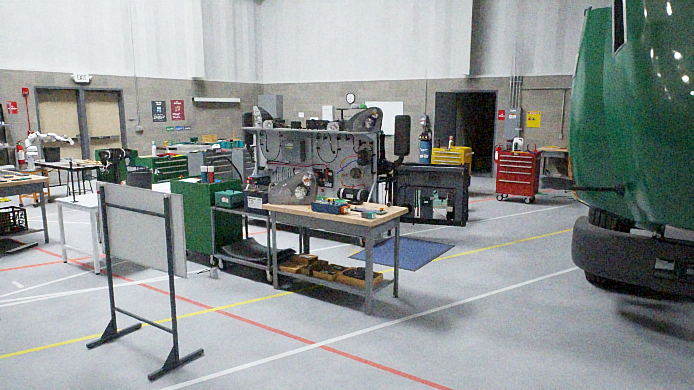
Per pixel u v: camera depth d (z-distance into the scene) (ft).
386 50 44.376
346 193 21.344
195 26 43.254
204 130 46.781
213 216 17.111
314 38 48.694
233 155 30.937
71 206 17.235
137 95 40.617
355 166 21.596
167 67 43.259
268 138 24.343
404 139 20.417
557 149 35.147
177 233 10.460
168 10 42.720
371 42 45.121
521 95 37.981
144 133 41.519
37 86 34.229
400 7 42.996
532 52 37.520
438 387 10.262
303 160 23.046
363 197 20.900
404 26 42.948
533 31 37.254
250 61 51.276
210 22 46.524
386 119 44.920
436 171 21.537
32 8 33.763
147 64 41.462
